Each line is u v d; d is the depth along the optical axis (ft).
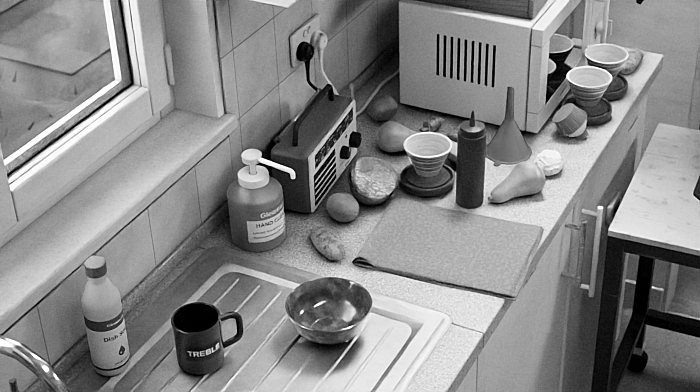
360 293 6.864
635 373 10.745
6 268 6.294
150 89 7.218
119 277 6.912
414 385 6.446
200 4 7.119
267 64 7.873
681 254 8.173
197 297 7.151
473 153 7.566
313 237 7.466
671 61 10.037
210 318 6.645
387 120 8.788
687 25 9.810
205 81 7.415
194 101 7.547
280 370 6.601
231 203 7.366
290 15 7.995
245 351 6.742
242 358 6.694
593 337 9.929
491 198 7.806
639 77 9.197
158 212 7.119
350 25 8.845
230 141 7.678
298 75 8.298
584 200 8.485
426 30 8.467
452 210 7.775
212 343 6.483
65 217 6.669
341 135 7.997
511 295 7.026
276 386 6.496
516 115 8.472
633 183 8.781
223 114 7.563
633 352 10.625
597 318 9.892
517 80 8.322
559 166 8.058
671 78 10.116
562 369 9.172
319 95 7.868
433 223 7.655
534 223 7.649
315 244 7.427
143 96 7.166
